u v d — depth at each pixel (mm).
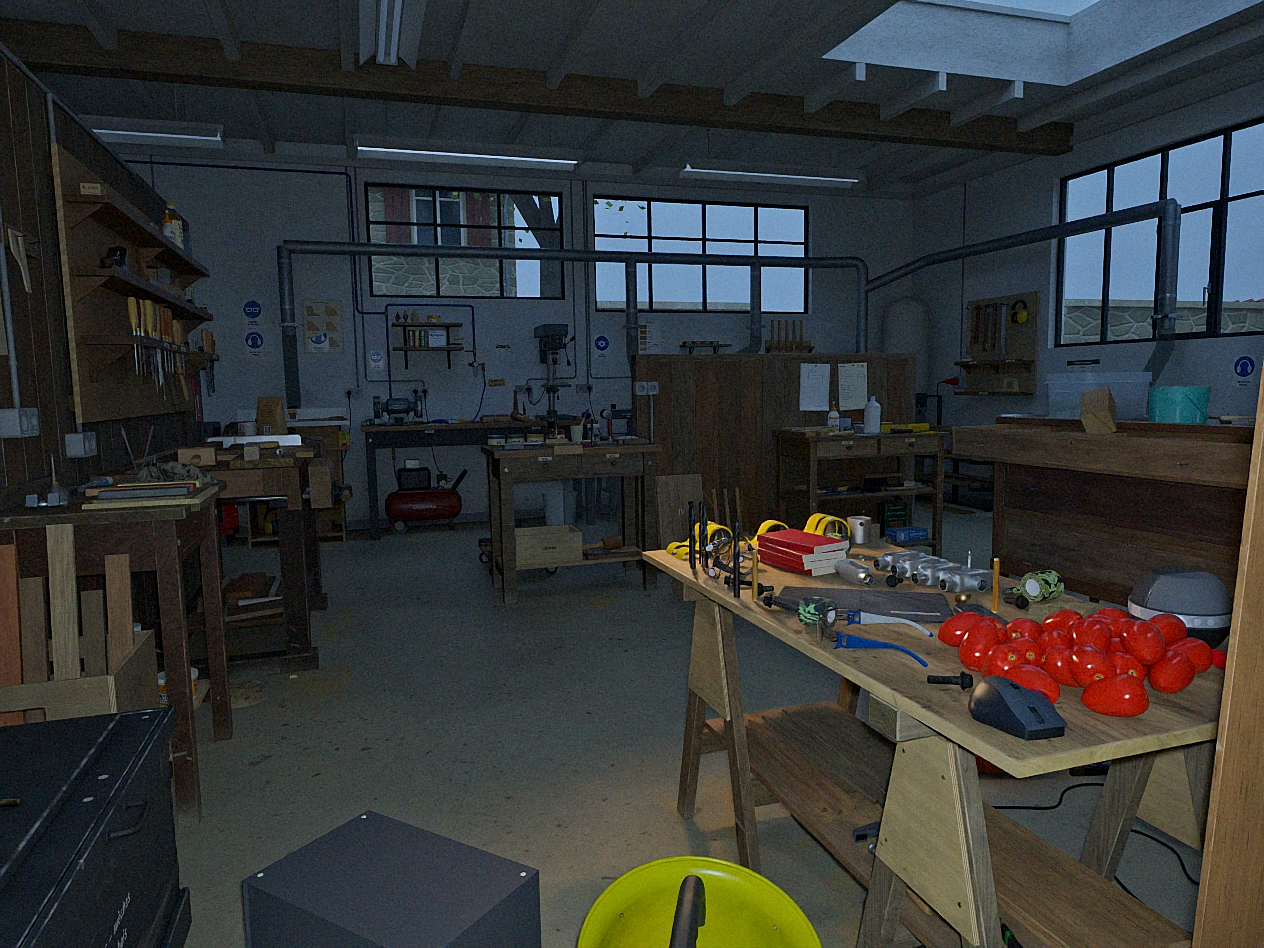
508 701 3016
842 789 1765
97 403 2873
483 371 6914
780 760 1898
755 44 4700
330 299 6574
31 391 2412
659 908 1189
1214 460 2304
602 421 7360
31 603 1943
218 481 2666
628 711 2903
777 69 4805
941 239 7745
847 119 5683
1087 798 2246
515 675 3287
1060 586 1574
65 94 5284
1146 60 5044
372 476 6242
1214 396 5342
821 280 7885
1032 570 3305
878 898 1333
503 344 7028
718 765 2480
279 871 1481
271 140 6062
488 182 6860
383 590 4718
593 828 2140
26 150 2472
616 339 7326
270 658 3338
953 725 1026
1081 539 3074
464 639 3770
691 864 1246
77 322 2713
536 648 3621
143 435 3610
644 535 4581
